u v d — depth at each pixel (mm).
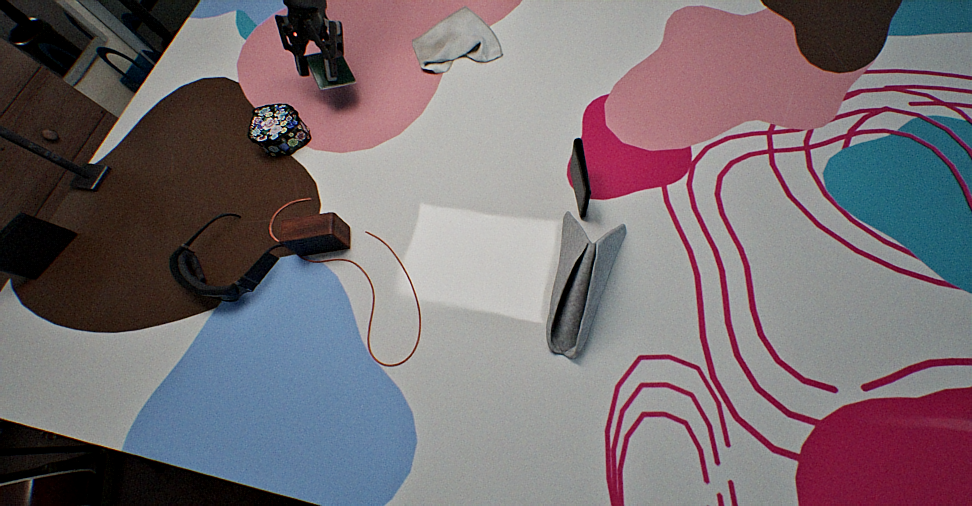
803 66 779
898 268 616
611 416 571
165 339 673
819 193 675
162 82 915
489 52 861
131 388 646
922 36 783
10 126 1125
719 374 580
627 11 877
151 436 614
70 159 1269
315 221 657
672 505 524
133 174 818
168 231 757
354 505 555
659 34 843
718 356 589
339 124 823
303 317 668
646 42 838
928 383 553
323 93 860
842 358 574
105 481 1296
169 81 915
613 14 877
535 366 606
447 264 682
